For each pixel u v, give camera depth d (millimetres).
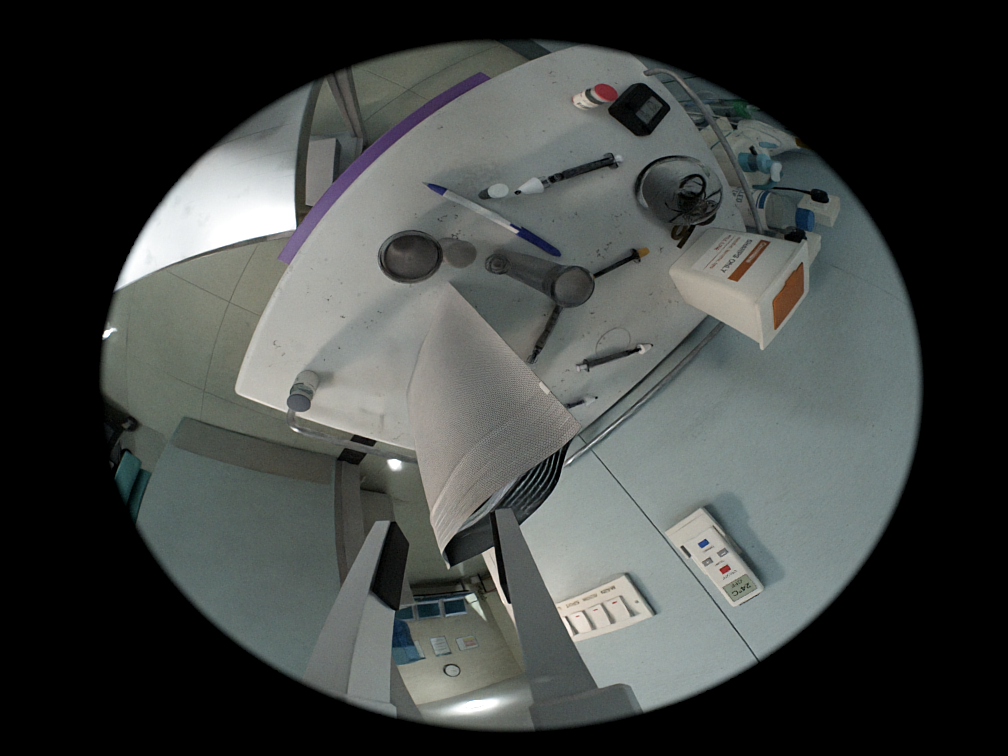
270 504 988
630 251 285
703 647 184
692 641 202
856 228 213
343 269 204
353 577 56
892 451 140
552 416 95
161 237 135
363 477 1739
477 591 4758
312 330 227
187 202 131
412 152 157
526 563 61
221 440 1044
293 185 196
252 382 229
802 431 261
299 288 198
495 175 192
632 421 461
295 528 975
